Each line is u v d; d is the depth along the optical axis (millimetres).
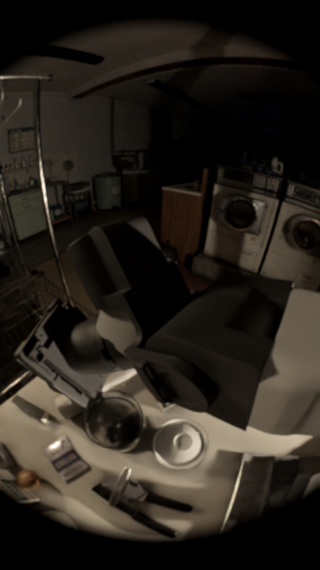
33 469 216
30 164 2802
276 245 1697
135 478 242
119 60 1614
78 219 3948
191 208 2091
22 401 321
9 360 1224
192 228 2212
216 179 1727
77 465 244
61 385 168
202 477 243
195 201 2019
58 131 2987
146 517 166
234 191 1699
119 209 4548
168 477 246
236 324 79
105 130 3877
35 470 215
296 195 1351
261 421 63
